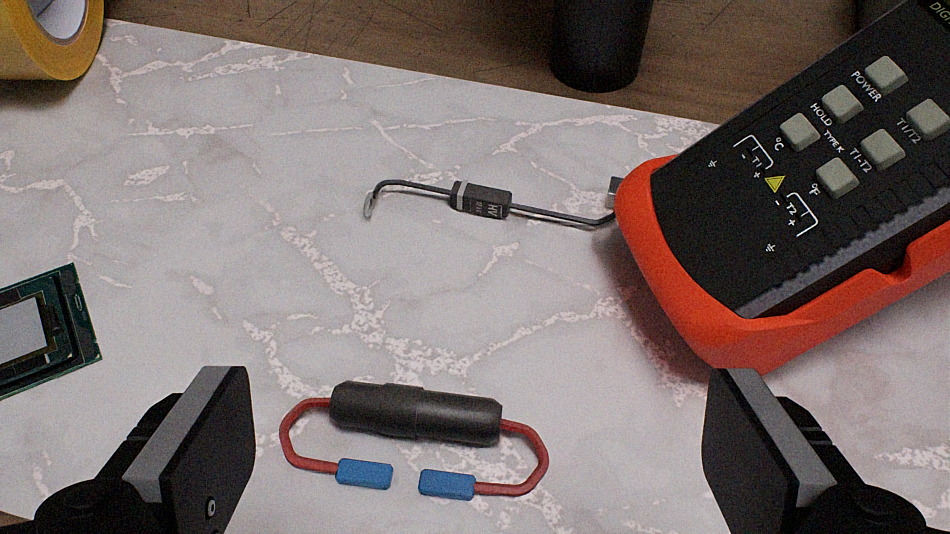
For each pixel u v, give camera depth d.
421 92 0.335
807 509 0.106
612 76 0.334
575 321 0.261
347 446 0.233
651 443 0.234
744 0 0.385
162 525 0.108
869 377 0.248
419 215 0.291
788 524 0.108
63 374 0.248
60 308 0.261
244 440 0.140
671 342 0.256
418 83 0.339
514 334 0.258
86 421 0.238
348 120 0.324
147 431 0.125
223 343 0.256
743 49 0.360
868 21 0.350
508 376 0.248
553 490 0.225
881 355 0.253
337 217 0.290
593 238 0.284
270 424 0.238
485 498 0.223
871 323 0.261
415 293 0.269
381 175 0.304
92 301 0.266
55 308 0.261
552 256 0.279
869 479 0.227
